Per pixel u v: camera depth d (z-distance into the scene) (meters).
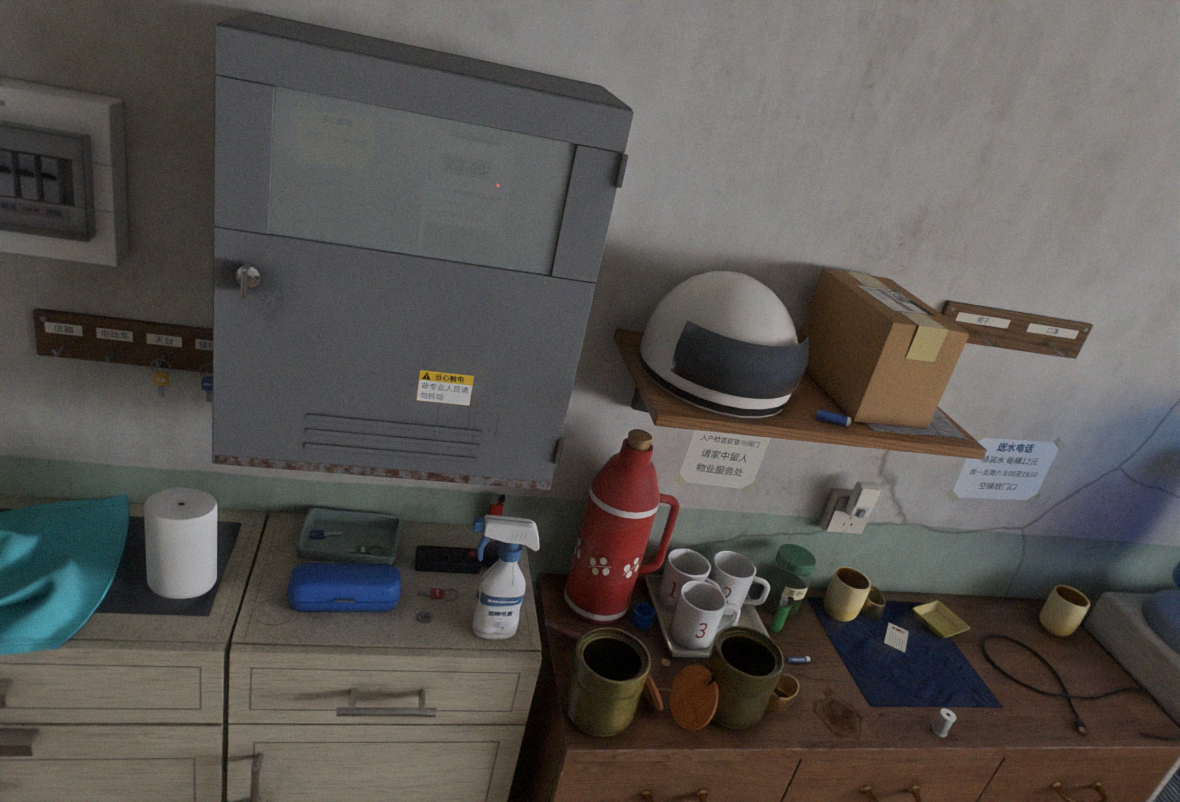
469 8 1.061
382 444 1.092
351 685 1.153
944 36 1.189
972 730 1.399
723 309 1.100
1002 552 1.730
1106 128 1.306
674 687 1.298
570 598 1.440
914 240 1.339
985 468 1.606
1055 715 1.479
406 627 1.193
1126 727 1.492
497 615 1.185
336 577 1.180
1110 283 1.451
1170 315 1.509
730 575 1.483
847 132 1.232
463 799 1.311
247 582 1.220
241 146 0.888
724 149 1.210
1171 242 1.433
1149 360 1.552
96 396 1.216
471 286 1.010
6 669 1.036
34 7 0.977
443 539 1.393
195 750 1.158
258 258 0.948
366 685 1.158
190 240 1.135
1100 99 1.280
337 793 1.252
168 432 1.263
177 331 1.180
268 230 0.935
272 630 1.134
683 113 1.174
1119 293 1.465
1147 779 1.531
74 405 1.216
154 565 1.119
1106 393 1.572
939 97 1.232
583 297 1.044
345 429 1.072
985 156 1.291
